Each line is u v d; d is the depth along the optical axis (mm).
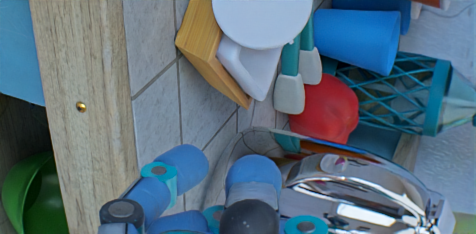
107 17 371
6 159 834
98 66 384
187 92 479
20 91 447
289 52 628
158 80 437
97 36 376
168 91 452
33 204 888
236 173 189
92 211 442
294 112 647
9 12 423
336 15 720
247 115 600
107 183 421
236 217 151
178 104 469
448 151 908
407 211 456
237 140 548
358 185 442
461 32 836
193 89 487
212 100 522
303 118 683
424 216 440
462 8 824
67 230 874
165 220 203
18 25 423
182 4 450
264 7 409
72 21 382
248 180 185
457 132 890
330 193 483
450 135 898
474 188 903
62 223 881
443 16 843
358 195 476
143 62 416
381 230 460
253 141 542
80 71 394
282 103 650
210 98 517
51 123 427
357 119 697
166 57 442
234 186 181
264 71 488
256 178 185
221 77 437
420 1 655
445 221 452
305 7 403
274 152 525
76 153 426
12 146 842
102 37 375
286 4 406
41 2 389
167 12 434
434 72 712
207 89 510
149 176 231
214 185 526
